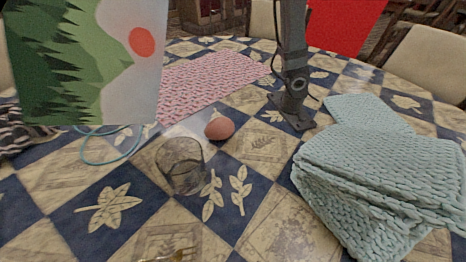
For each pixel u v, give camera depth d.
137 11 0.306
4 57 0.552
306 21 0.866
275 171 0.387
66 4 0.246
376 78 0.694
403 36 0.675
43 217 0.308
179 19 3.723
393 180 0.214
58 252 0.275
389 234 0.279
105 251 0.277
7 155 0.371
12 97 0.529
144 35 0.331
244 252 0.281
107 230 0.296
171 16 3.742
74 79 0.297
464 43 0.561
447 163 0.238
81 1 0.253
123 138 0.436
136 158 0.397
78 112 0.330
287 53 0.375
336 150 0.294
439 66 0.618
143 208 0.323
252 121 0.496
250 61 0.754
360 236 0.275
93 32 0.279
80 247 0.280
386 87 0.649
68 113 0.321
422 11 2.823
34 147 0.408
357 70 0.737
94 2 0.263
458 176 0.214
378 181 0.219
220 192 0.349
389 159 0.257
